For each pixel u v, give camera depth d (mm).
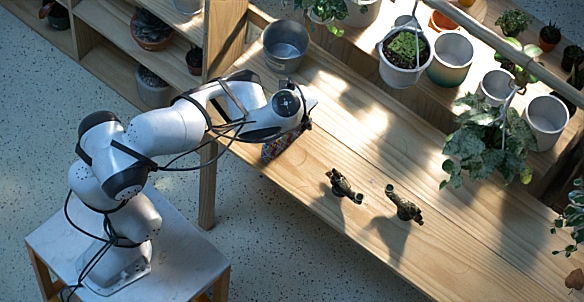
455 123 3380
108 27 3899
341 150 3316
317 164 3289
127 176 2632
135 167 2642
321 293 3897
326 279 3922
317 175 3273
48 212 3950
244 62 3428
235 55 3716
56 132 4098
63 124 4115
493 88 3379
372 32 3443
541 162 3284
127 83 4194
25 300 3793
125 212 2935
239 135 2892
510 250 3212
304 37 3390
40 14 4164
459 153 2976
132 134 2656
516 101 3373
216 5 3319
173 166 4074
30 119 4113
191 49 3762
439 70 3303
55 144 4075
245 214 4011
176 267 3285
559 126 3291
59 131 4101
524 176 3043
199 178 3663
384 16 3474
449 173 3039
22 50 4246
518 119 2948
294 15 4416
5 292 3800
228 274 3369
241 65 3422
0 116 4109
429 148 3343
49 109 4139
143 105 4157
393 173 3295
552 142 3252
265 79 3406
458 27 3544
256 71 3417
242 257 3934
